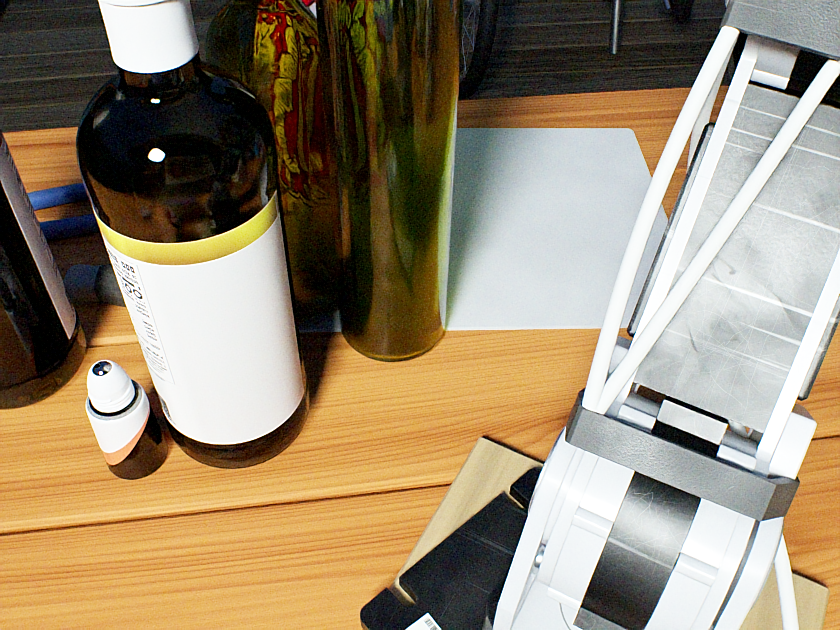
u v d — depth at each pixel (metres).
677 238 0.275
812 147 0.260
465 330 0.542
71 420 0.485
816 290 0.260
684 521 0.249
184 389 0.405
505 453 0.460
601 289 0.570
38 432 0.478
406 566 0.412
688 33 2.445
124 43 0.296
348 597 0.412
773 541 0.257
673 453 0.247
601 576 0.258
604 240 0.606
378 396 0.502
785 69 0.265
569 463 0.276
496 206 0.632
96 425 0.424
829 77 0.240
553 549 0.265
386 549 0.431
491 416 0.493
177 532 0.435
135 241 0.334
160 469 0.463
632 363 0.254
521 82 2.220
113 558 0.424
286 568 0.422
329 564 0.424
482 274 0.578
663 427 0.268
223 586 0.415
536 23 2.467
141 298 0.363
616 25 2.264
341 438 0.480
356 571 0.422
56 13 2.468
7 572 0.416
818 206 0.260
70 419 0.485
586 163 0.674
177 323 0.368
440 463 0.469
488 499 0.440
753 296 0.267
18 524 0.437
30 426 0.481
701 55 2.352
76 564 0.421
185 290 0.352
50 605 0.405
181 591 0.412
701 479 0.245
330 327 0.540
